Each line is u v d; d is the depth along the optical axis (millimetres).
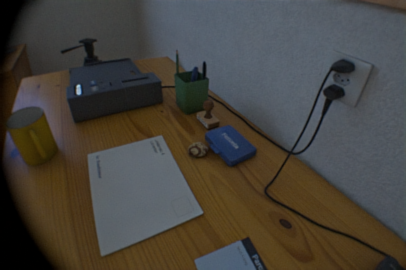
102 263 254
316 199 392
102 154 421
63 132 463
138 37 1435
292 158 485
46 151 376
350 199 423
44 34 1084
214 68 726
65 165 384
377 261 292
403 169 325
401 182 332
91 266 246
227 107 638
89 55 1026
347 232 337
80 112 489
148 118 554
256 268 278
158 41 1117
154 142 474
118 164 405
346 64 339
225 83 694
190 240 303
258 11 501
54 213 298
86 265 245
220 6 613
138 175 390
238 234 320
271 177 429
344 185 428
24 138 331
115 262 259
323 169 463
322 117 398
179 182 389
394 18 285
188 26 803
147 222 315
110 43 1356
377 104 339
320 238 325
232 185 401
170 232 309
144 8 1188
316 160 473
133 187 366
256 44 535
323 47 393
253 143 515
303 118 474
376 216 381
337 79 384
